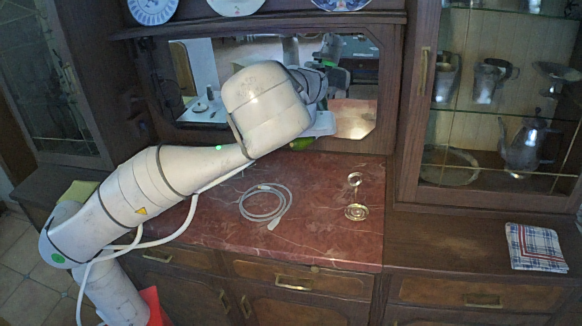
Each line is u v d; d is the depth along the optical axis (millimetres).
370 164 1115
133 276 1215
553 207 789
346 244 837
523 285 725
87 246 453
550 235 752
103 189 428
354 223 896
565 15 746
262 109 378
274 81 380
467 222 854
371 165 1110
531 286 720
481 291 771
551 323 797
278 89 382
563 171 844
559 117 880
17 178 2091
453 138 1065
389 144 1126
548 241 743
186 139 1342
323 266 860
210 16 1015
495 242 784
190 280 1085
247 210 974
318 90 665
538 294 732
